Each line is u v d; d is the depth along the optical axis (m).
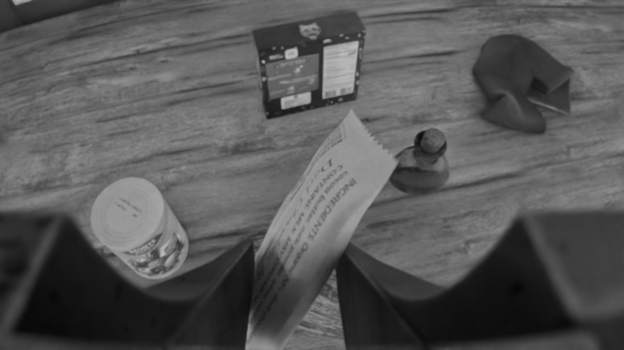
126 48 0.653
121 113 0.587
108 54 0.647
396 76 0.624
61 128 0.575
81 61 0.641
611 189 0.535
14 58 0.652
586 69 0.649
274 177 0.538
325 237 0.116
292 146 0.561
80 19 0.695
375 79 0.621
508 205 0.522
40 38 0.674
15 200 0.516
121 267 0.477
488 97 0.609
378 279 0.088
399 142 0.566
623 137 0.581
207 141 0.564
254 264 0.146
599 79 0.639
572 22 0.711
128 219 0.398
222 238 0.497
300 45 0.480
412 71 0.630
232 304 0.102
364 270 0.098
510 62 0.640
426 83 0.619
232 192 0.527
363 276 0.095
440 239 0.499
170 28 0.675
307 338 0.443
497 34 0.680
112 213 0.400
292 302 0.122
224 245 0.493
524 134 0.577
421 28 0.679
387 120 0.584
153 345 0.051
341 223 0.114
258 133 0.571
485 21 0.696
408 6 0.707
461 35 0.674
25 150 0.556
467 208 0.519
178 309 0.062
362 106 0.595
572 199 0.527
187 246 0.488
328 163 0.129
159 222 0.397
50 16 0.788
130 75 0.624
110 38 0.667
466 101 0.604
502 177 0.542
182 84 0.613
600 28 0.709
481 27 0.687
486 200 0.525
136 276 0.472
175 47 0.652
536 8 0.724
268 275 0.134
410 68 0.633
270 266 0.135
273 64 0.494
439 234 0.502
